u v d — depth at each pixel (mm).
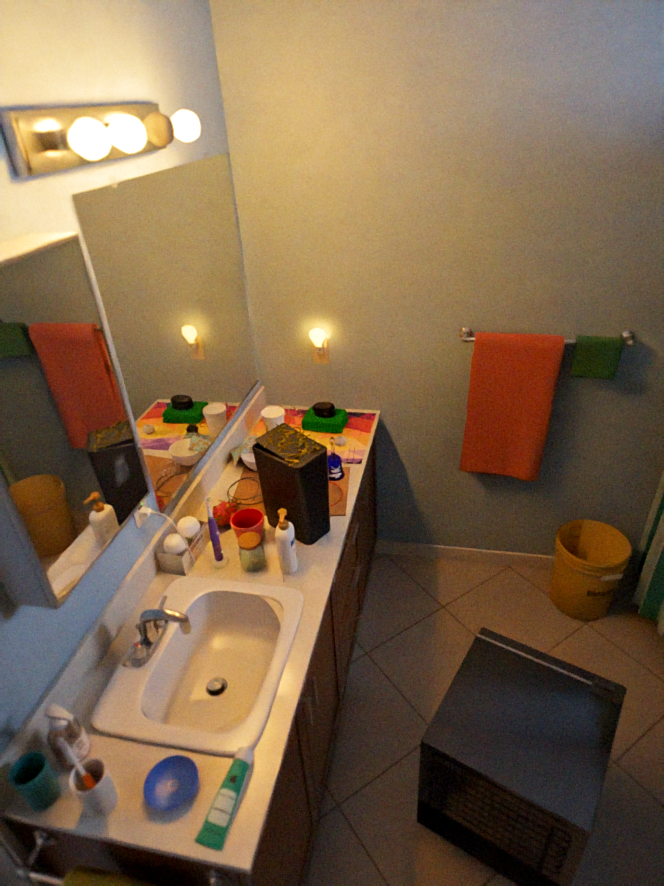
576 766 1543
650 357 2203
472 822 1692
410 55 1842
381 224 2141
